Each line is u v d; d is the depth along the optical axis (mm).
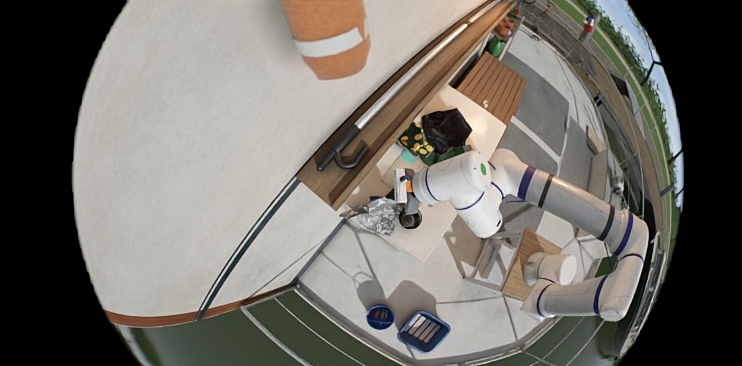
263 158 419
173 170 222
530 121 1887
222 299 559
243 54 230
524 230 1002
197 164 267
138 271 165
